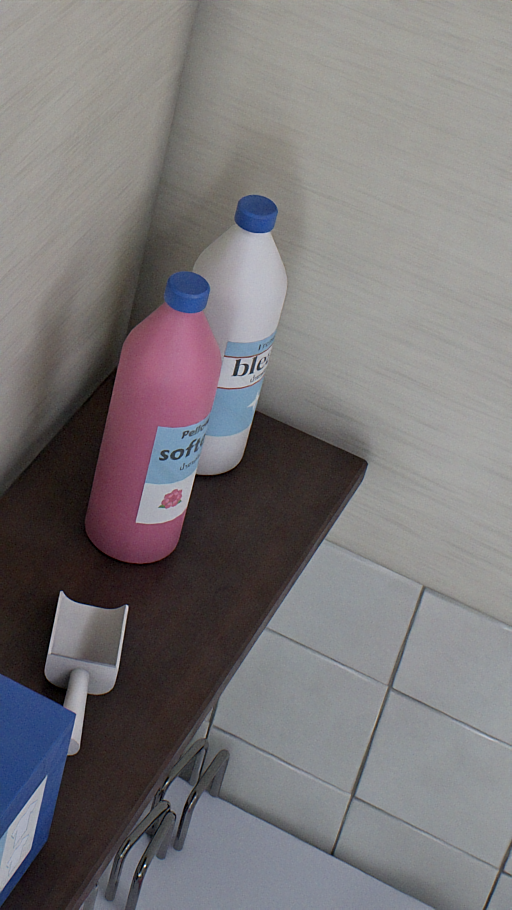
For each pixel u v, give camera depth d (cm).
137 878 200.1
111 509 171.8
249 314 174.3
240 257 173.3
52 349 180.3
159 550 173.9
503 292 177.8
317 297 186.8
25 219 161.7
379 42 172.9
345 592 199.5
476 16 167.9
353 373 188.6
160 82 178.5
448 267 179.3
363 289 184.2
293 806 215.1
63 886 147.6
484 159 173.1
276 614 204.7
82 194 171.5
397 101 174.5
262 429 190.6
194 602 171.8
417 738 203.4
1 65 145.3
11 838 140.3
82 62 159.5
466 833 205.9
